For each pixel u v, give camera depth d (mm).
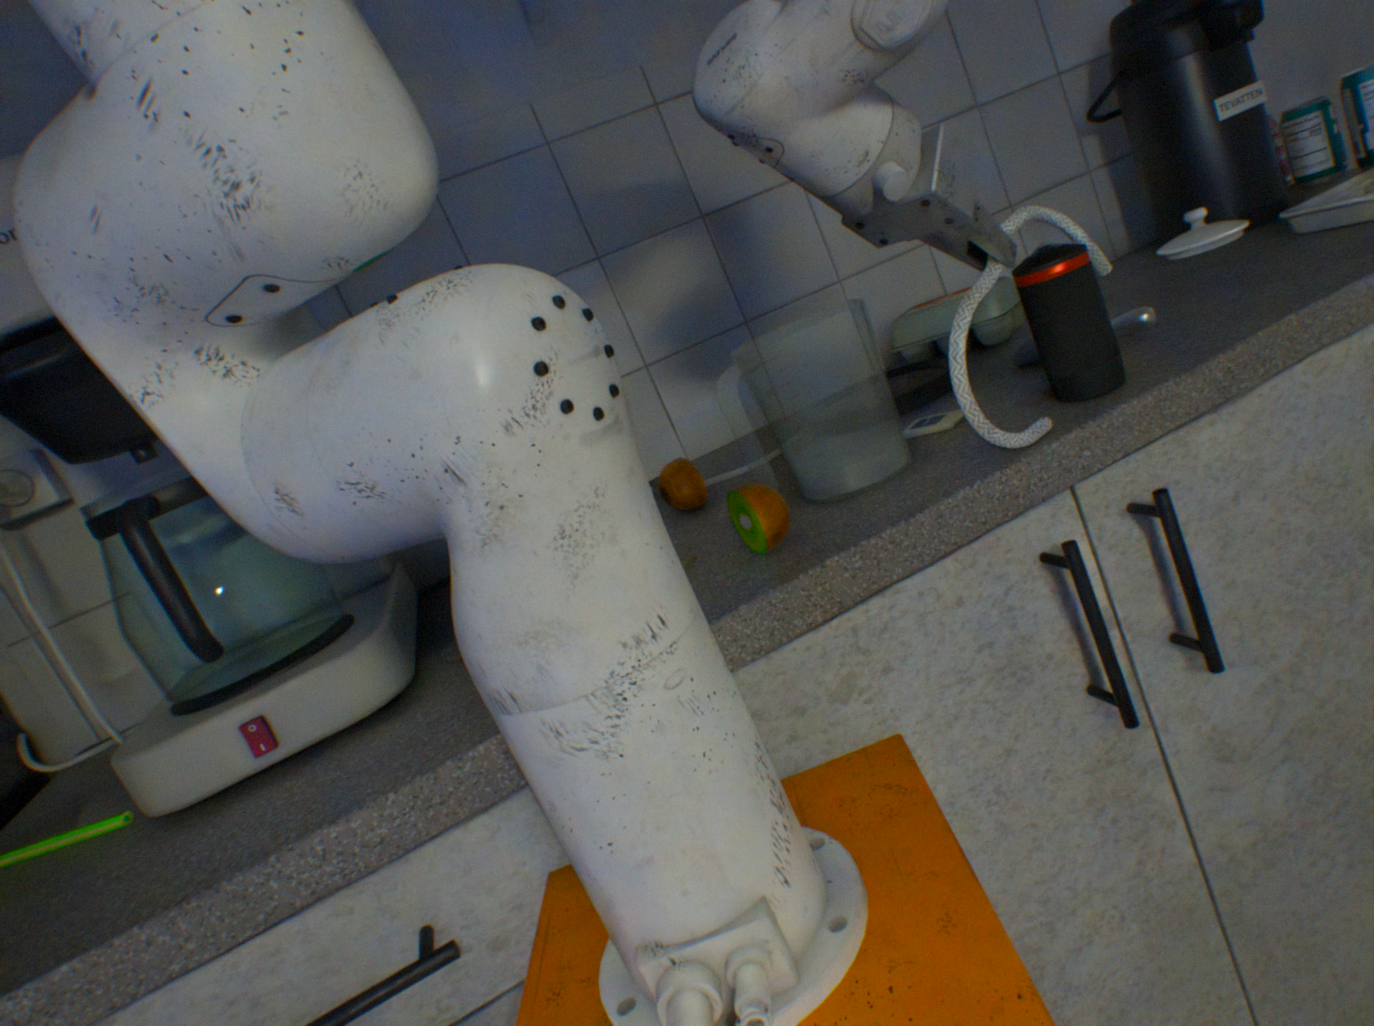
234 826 579
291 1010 562
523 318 296
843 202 557
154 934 497
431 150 303
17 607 951
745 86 478
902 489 691
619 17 1099
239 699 637
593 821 333
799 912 360
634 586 323
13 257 574
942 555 636
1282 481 784
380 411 297
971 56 1248
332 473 317
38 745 974
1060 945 752
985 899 360
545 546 304
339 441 310
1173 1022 801
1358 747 844
